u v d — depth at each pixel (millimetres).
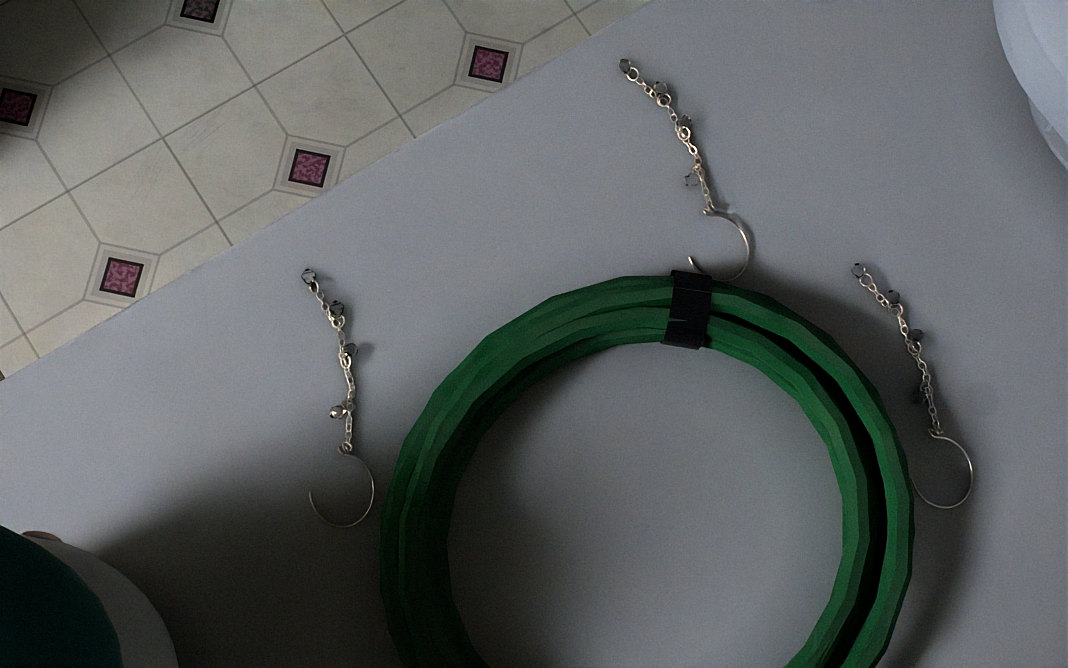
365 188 439
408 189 439
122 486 414
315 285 431
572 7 1989
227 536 412
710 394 428
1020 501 424
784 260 439
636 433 424
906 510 402
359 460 417
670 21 456
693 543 417
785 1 459
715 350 431
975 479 425
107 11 1959
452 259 435
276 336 427
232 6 1969
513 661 407
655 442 424
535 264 435
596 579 414
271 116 1933
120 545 410
